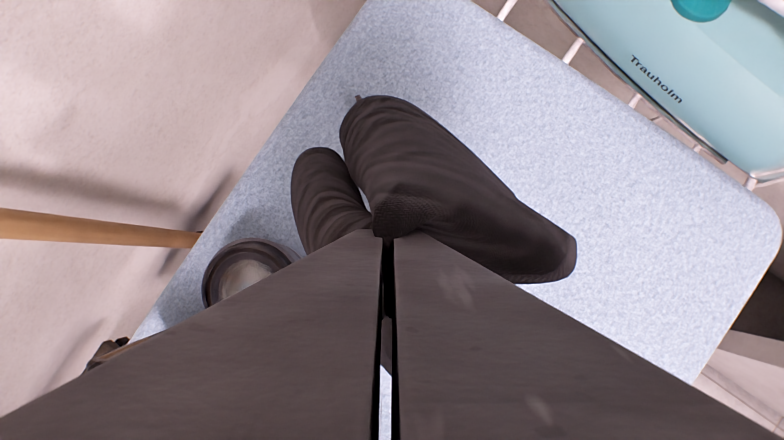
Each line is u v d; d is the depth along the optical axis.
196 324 0.058
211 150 0.866
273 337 0.054
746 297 0.430
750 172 0.433
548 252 0.144
